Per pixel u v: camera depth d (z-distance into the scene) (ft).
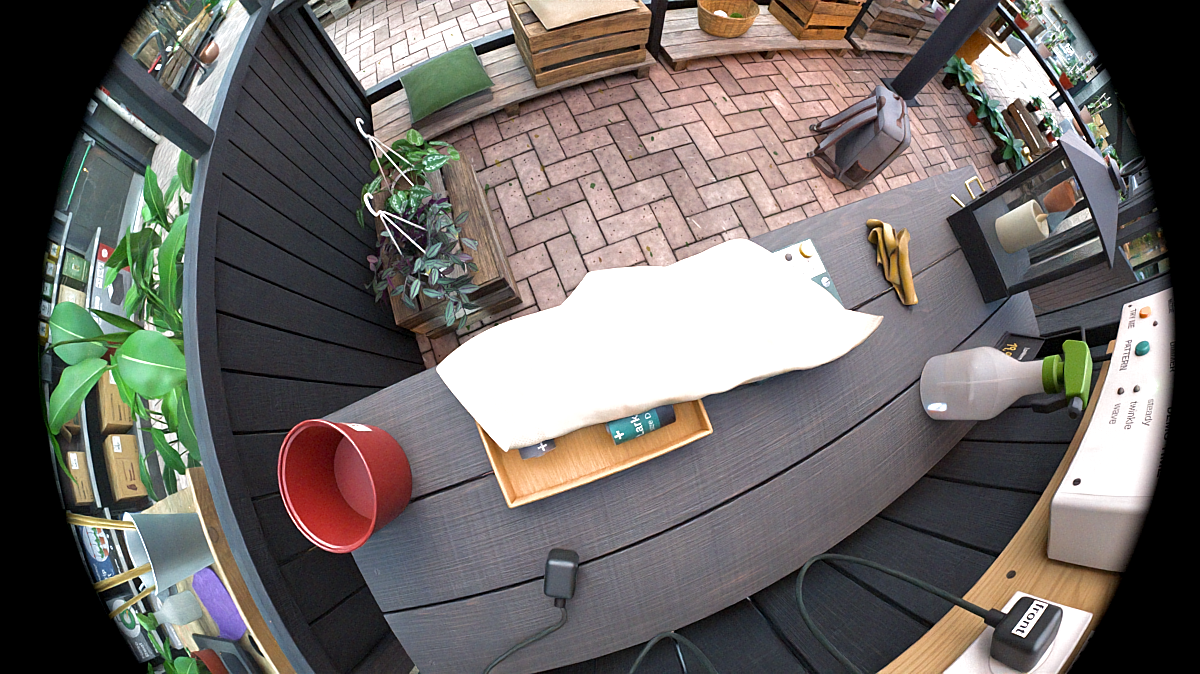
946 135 5.277
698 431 1.192
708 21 4.601
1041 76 7.288
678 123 4.949
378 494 0.902
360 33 5.347
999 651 0.245
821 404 1.243
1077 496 0.297
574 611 1.121
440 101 4.166
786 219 4.760
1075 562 0.244
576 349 1.133
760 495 1.194
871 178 4.440
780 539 1.170
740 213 4.748
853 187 4.845
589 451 1.196
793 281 1.195
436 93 4.110
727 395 1.243
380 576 1.112
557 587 1.027
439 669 1.054
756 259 1.262
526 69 4.695
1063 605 0.194
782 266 1.235
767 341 1.131
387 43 5.246
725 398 1.241
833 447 1.221
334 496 1.102
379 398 1.215
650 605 1.129
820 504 1.189
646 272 1.263
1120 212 1.226
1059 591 0.242
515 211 4.687
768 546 1.166
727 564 1.155
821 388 1.252
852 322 1.077
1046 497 0.508
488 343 1.182
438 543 1.145
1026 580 0.365
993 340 1.303
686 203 4.745
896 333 1.290
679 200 4.749
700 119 4.972
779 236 1.332
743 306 1.191
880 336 1.286
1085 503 0.263
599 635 1.107
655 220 4.698
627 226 4.677
